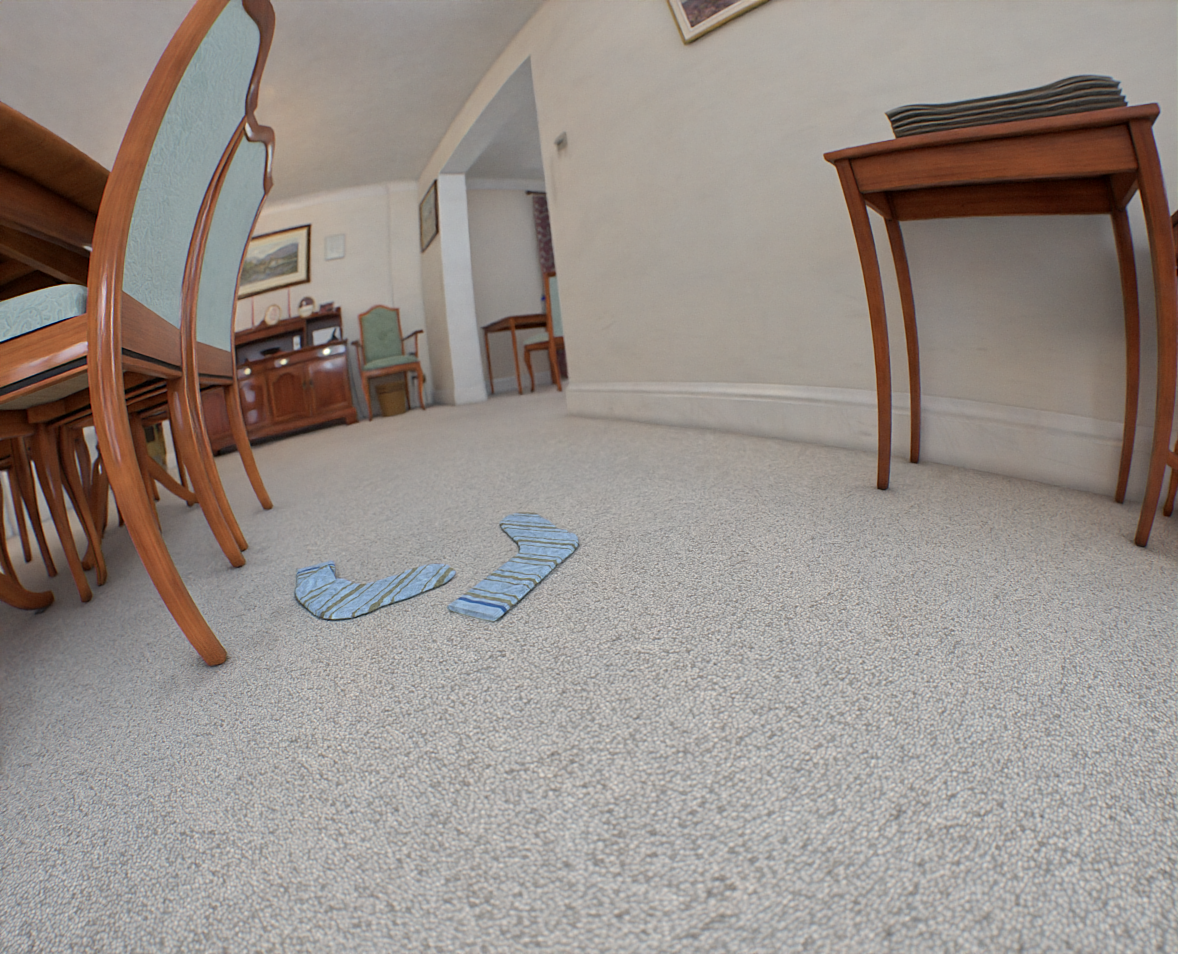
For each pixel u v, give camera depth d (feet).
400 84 6.561
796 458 3.134
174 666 1.043
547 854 0.592
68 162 0.519
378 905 0.411
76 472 1.503
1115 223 0.663
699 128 3.511
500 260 15.190
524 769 0.846
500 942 0.369
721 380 4.379
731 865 0.499
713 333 4.311
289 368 10.802
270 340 11.392
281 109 5.620
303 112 6.166
